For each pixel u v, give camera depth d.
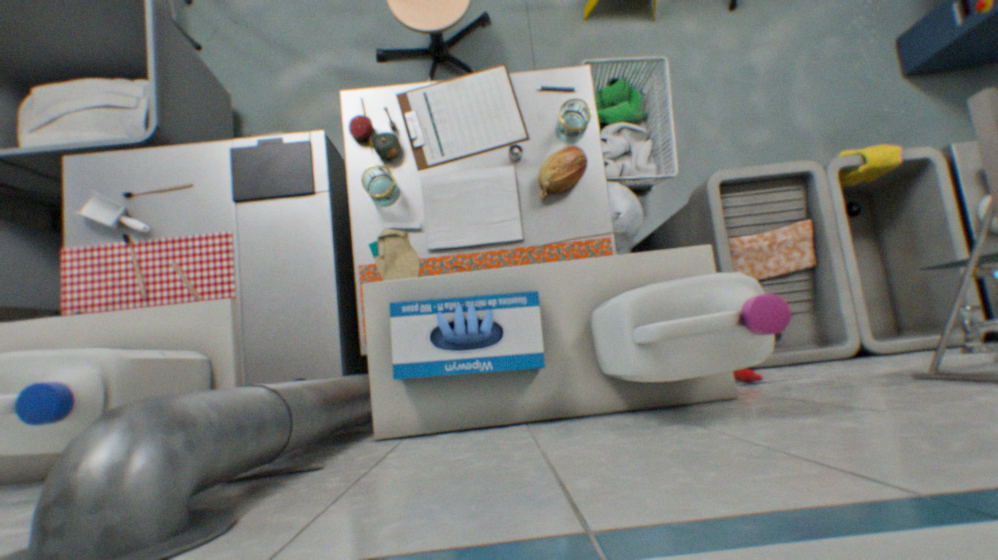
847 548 0.253
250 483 0.614
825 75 2.598
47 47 2.056
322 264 1.393
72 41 2.038
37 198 2.154
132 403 0.443
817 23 2.635
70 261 1.392
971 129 2.561
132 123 2.053
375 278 1.386
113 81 2.077
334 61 2.606
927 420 0.537
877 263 1.853
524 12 2.642
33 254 2.100
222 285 1.384
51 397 0.585
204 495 0.573
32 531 0.375
